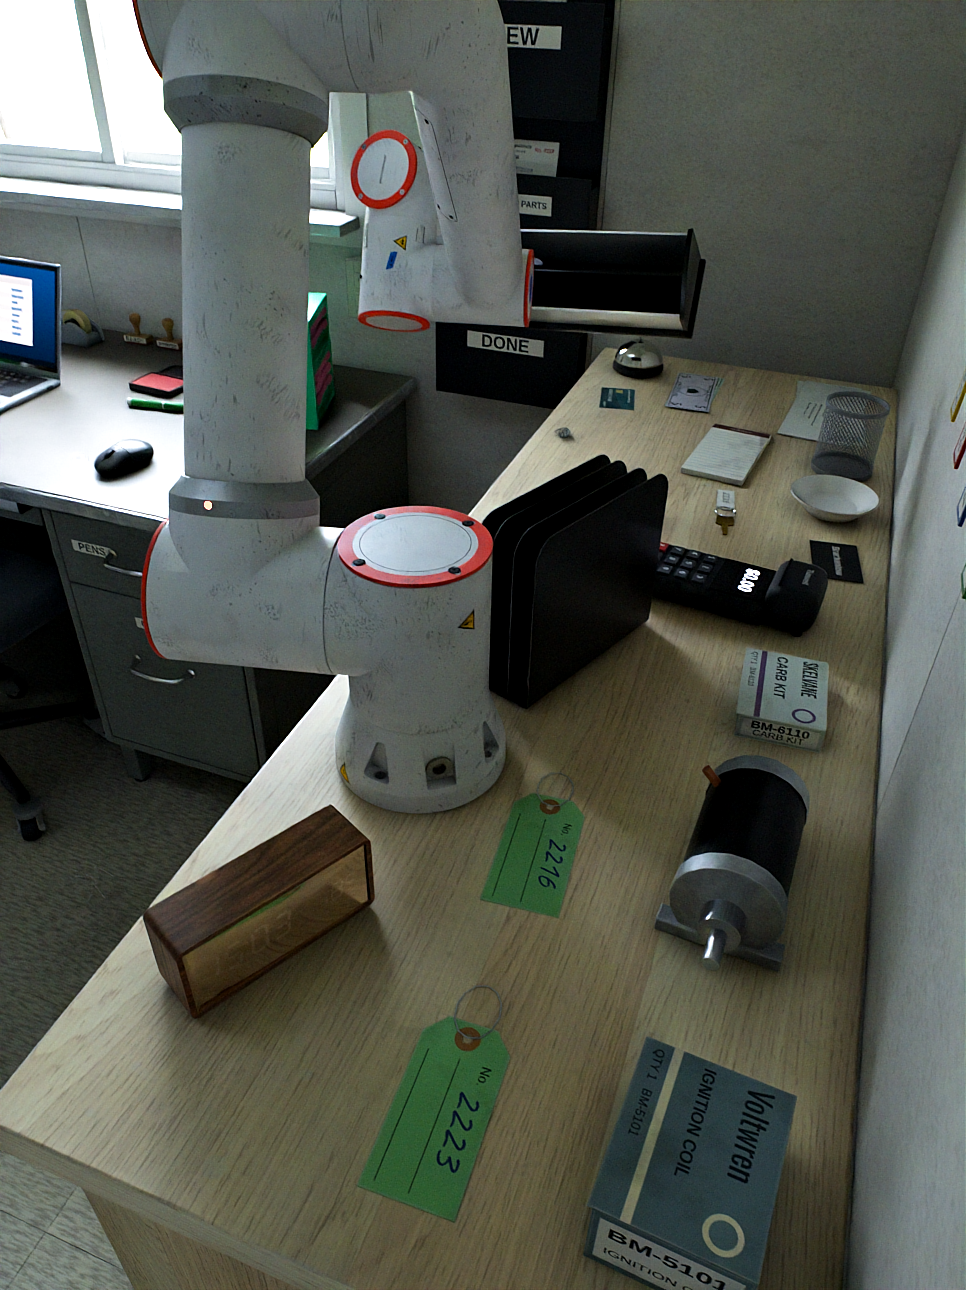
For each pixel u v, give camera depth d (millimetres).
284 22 614
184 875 726
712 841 669
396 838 760
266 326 675
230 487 693
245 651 727
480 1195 543
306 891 647
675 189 1687
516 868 737
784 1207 540
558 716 884
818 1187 549
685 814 787
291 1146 563
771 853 659
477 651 735
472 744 776
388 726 753
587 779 818
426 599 678
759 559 1119
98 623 1804
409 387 2044
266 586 704
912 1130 459
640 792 806
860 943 686
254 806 785
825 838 768
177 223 2067
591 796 802
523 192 1717
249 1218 530
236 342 672
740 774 721
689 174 1665
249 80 620
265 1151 561
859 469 1274
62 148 2110
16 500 1635
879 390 1562
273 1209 535
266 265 665
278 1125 573
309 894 651
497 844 757
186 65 623
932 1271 380
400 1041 619
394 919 697
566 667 908
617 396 1516
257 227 656
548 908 707
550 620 847
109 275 2212
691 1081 540
